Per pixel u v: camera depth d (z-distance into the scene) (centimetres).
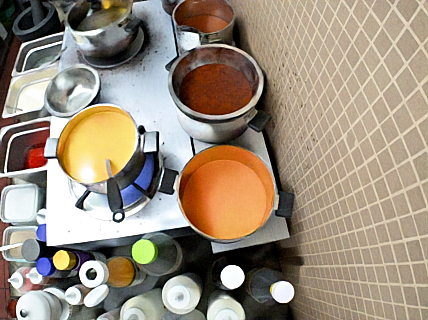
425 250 20.1
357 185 31.2
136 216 60.0
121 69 75.7
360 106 27.9
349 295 35.6
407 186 22.1
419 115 19.3
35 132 79.4
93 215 59.1
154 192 61.1
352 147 31.1
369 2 21.8
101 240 60.1
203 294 72.2
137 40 79.8
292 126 50.2
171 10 77.8
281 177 62.5
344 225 35.7
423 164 19.7
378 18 21.3
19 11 230.7
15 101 83.4
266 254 76.2
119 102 71.4
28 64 92.5
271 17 48.8
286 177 58.8
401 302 23.5
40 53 95.2
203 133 59.1
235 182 57.1
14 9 227.6
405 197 22.6
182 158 65.1
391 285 25.4
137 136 52.9
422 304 20.2
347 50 27.9
